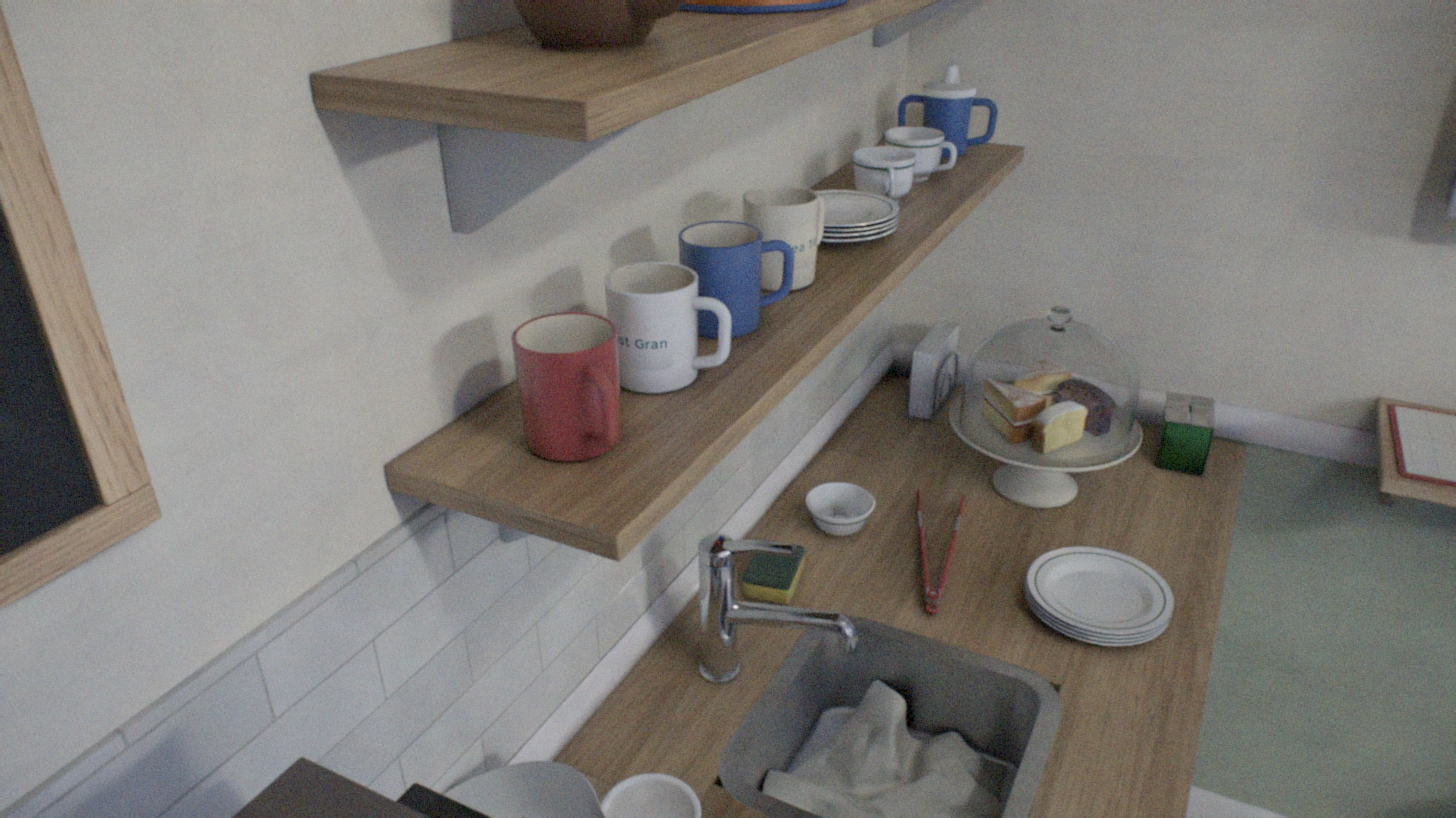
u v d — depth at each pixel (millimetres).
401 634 884
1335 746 1918
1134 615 1325
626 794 1055
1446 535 1674
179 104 615
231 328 680
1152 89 1599
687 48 751
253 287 688
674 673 1279
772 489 1565
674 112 1118
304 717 802
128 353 619
